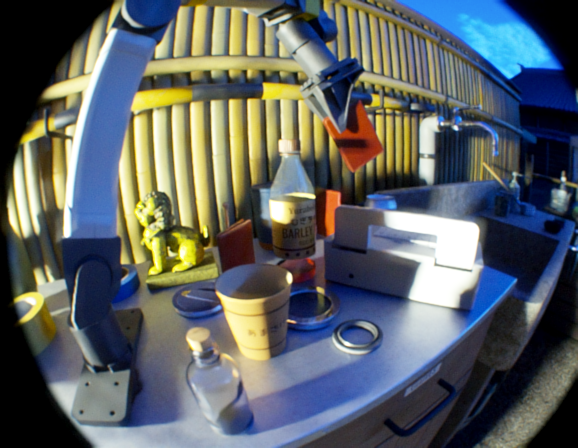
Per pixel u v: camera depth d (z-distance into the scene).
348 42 0.680
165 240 0.399
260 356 0.255
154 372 0.222
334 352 0.267
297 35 0.338
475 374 0.524
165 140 0.522
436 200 0.851
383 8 0.685
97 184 0.180
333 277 0.406
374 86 0.771
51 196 0.397
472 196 0.993
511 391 0.881
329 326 0.311
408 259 0.336
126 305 0.337
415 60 0.826
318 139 0.718
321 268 0.461
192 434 0.160
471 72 1.034
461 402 0.560
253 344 0.246
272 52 0.579
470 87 1.044
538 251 0.755
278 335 0.253
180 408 0.185
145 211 0.369
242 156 0.626
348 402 0.202
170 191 0.562
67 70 0.330
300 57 0.363
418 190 0.789
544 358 0.997
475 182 1.004
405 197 0.763
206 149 0.580
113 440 0.128
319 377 0.233
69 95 0.355
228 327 0.309
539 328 1.217
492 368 0.480
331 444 0.228
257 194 0.498
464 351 0.348
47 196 0.389
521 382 0.908
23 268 0.240
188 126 0.548
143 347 0.256
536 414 0.689
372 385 0.218
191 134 0.558
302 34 0.337
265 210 0.505
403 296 0.354
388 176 0.887
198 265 0.436
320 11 0.362
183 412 0.181
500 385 0.923
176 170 0.560
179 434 0.157
